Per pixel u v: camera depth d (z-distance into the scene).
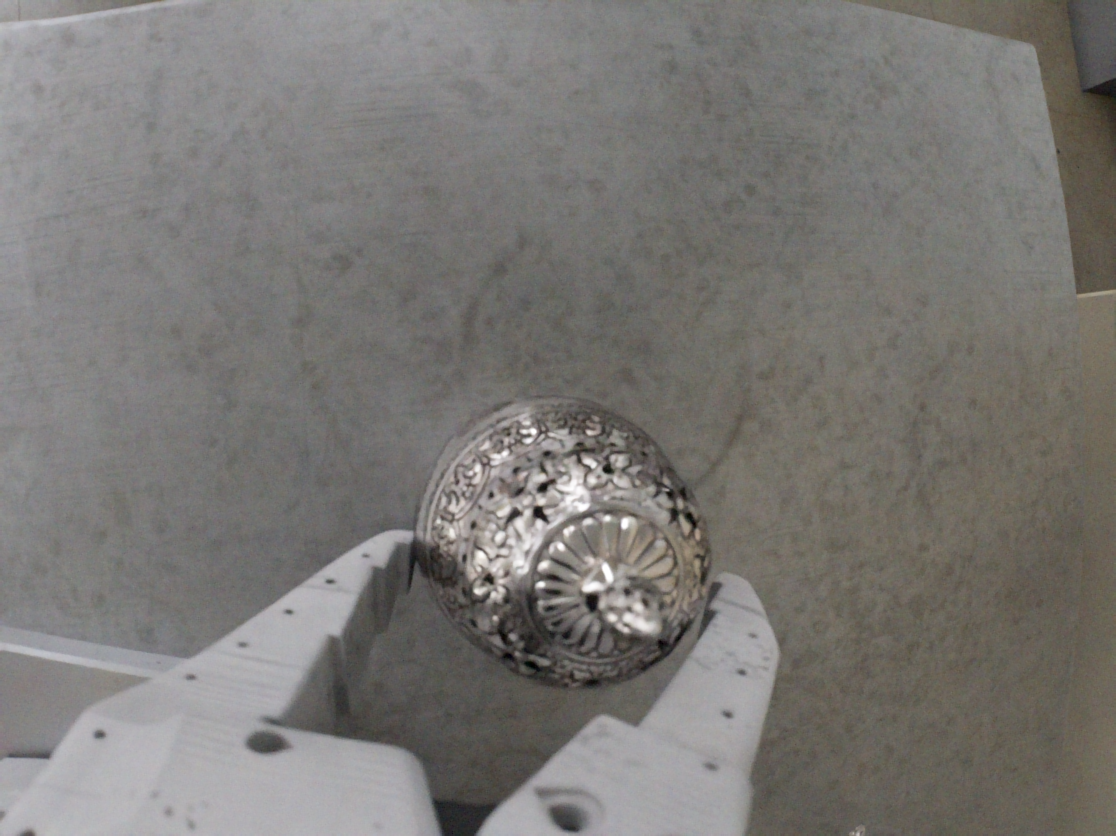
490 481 0.107
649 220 0.181
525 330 0.175
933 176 0.200
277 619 0.089
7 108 0.143
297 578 0.166
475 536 0.094
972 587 0.209
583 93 0.176
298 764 0.051
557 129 0.175
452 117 0.169
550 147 0.175
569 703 0.181
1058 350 0.215
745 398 0.188
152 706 0.064
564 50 0.174
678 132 0.181
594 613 0.088
